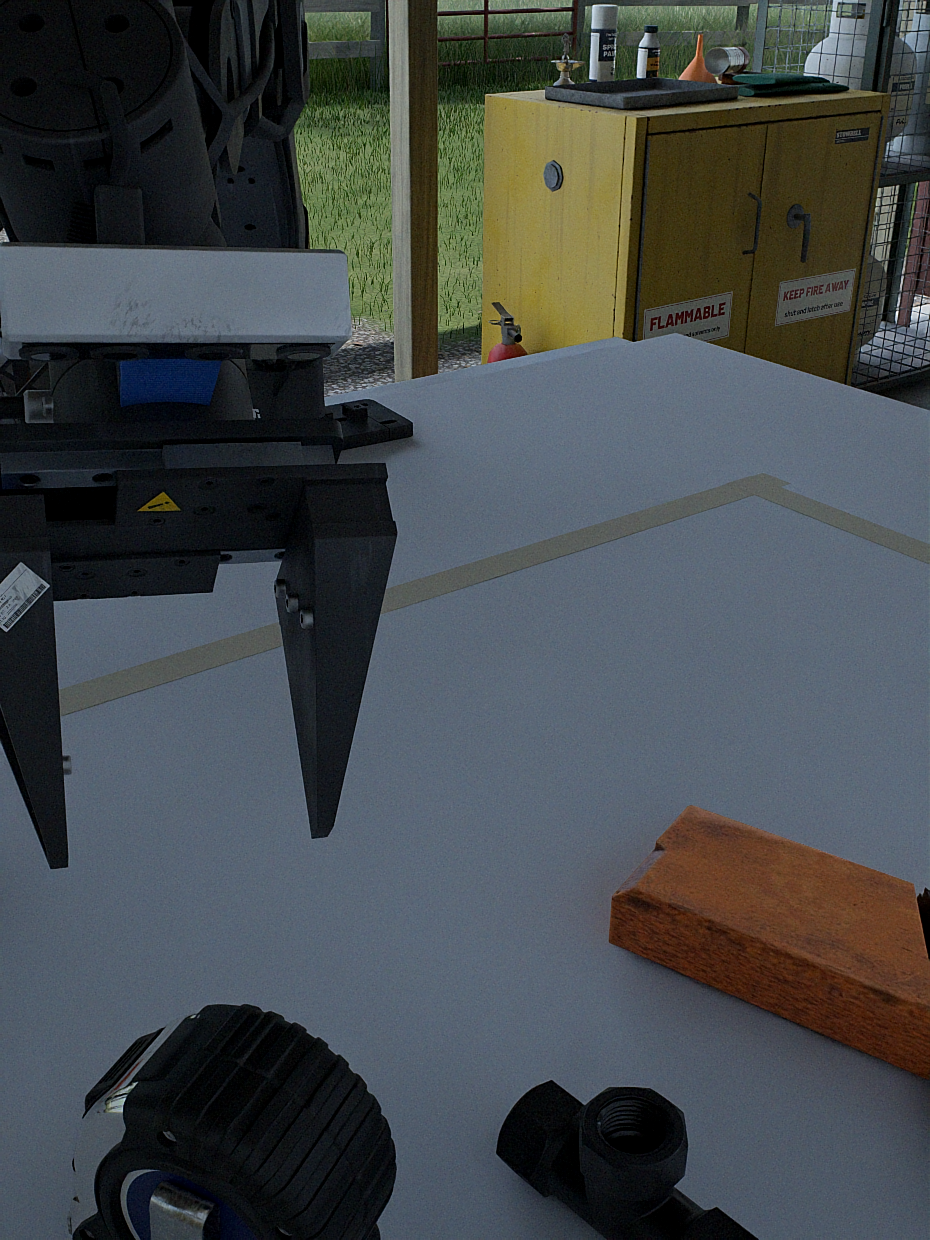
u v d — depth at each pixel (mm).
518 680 708
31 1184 423
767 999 485
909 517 909
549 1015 490
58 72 358
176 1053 361
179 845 579
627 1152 404
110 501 412
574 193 3222
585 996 499
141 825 592
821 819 599
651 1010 493
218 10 469
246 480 391
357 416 1047
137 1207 364
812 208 3441
